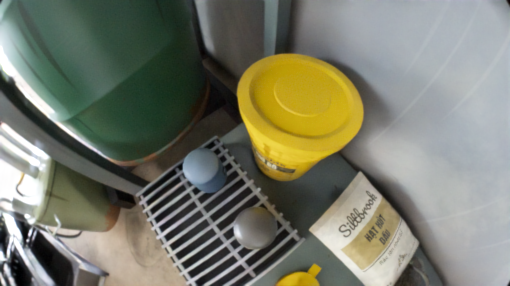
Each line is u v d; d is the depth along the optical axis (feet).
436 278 0.724
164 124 1.412
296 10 1.002
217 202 1.293
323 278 0.995
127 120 1.090
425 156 0.790
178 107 1.455
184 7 1.069
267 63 0.906
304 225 1.206
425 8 0.345
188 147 2.096
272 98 0.803
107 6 0.475
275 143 0.689
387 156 1.117
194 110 1.711
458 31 0.256
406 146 0.912
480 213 0.372
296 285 0.883
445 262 0.721
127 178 1.079
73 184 1.010
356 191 1.108
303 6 0.933
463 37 0.247
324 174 1.392
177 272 1.405
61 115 0.699
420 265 0.794
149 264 1.416
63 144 0.511
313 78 0.863
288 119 0.746
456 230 0.607
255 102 0.790
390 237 0.828
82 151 0.668
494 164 0.265
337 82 0.863
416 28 0.460
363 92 1.019
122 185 1.049
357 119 0.727
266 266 1.024
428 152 0.756
